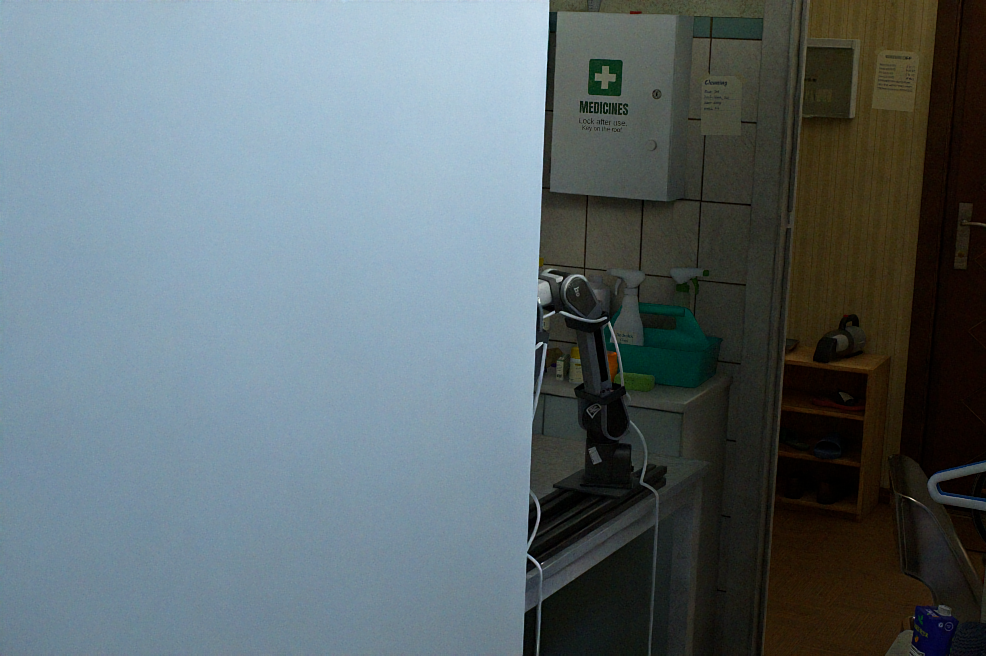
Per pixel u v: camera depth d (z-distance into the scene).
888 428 5.900
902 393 5.857
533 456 3.394
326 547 0.955
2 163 0.680
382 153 0.960
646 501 3.096
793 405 5.761
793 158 4.007
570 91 4.041
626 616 3.929
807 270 5.943
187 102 0.788
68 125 0.714
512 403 1.167
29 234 0.700
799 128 4.001
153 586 0.808
